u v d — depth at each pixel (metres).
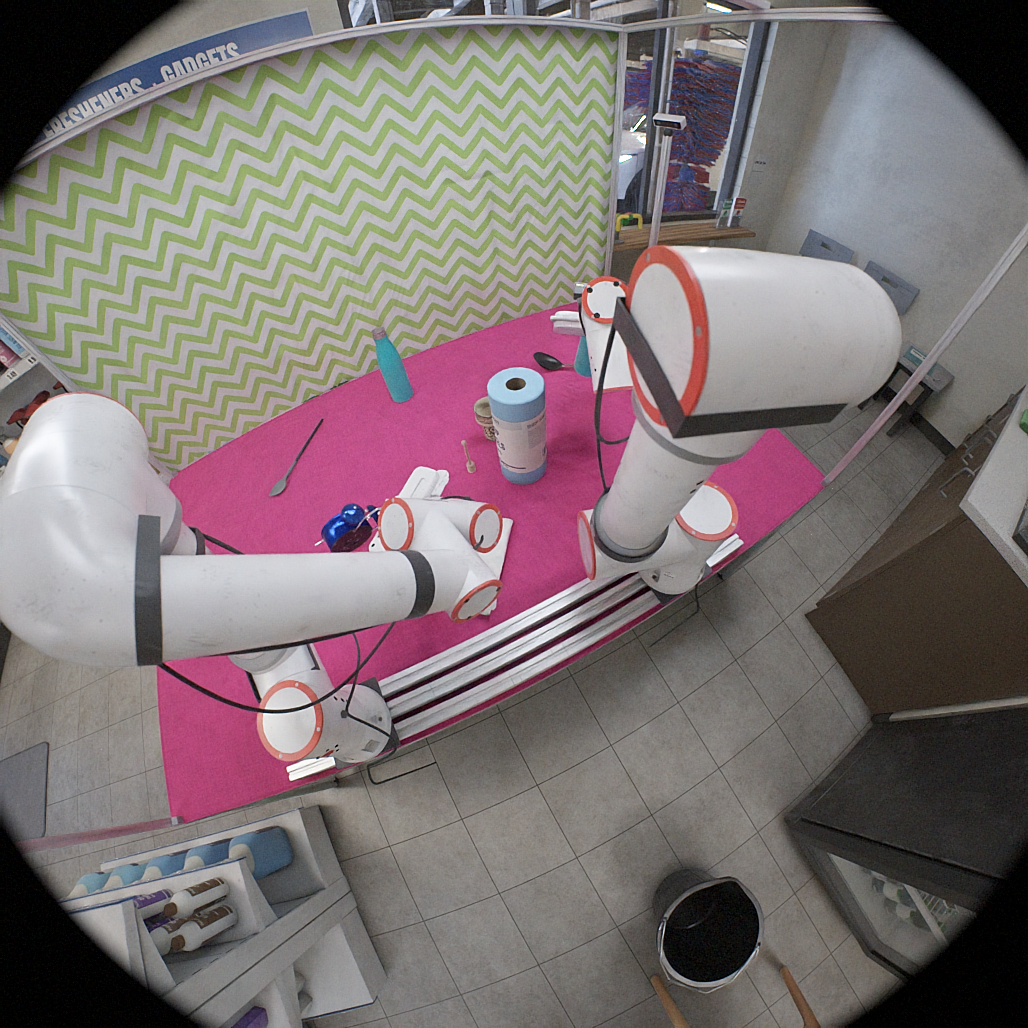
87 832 0.309
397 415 1.071
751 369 0.171
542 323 1.295
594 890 0.892
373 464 0.973
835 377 0.177
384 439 1.020
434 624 0.732
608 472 0.909
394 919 0.844
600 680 1.302
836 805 0.784
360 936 0.768
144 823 0.414
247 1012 0.381
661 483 0.329
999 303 1.103
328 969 0.651
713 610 1.406
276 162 0.592
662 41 1.054
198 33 0.499
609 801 1.062
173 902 0.432
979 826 0.370
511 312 1.305
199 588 0.192
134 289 0.603
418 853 0.984
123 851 0.849
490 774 1.140
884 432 1.878
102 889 0.544
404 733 0.590
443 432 1.017
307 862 0.851
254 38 0.549
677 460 0.290
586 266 1.278
